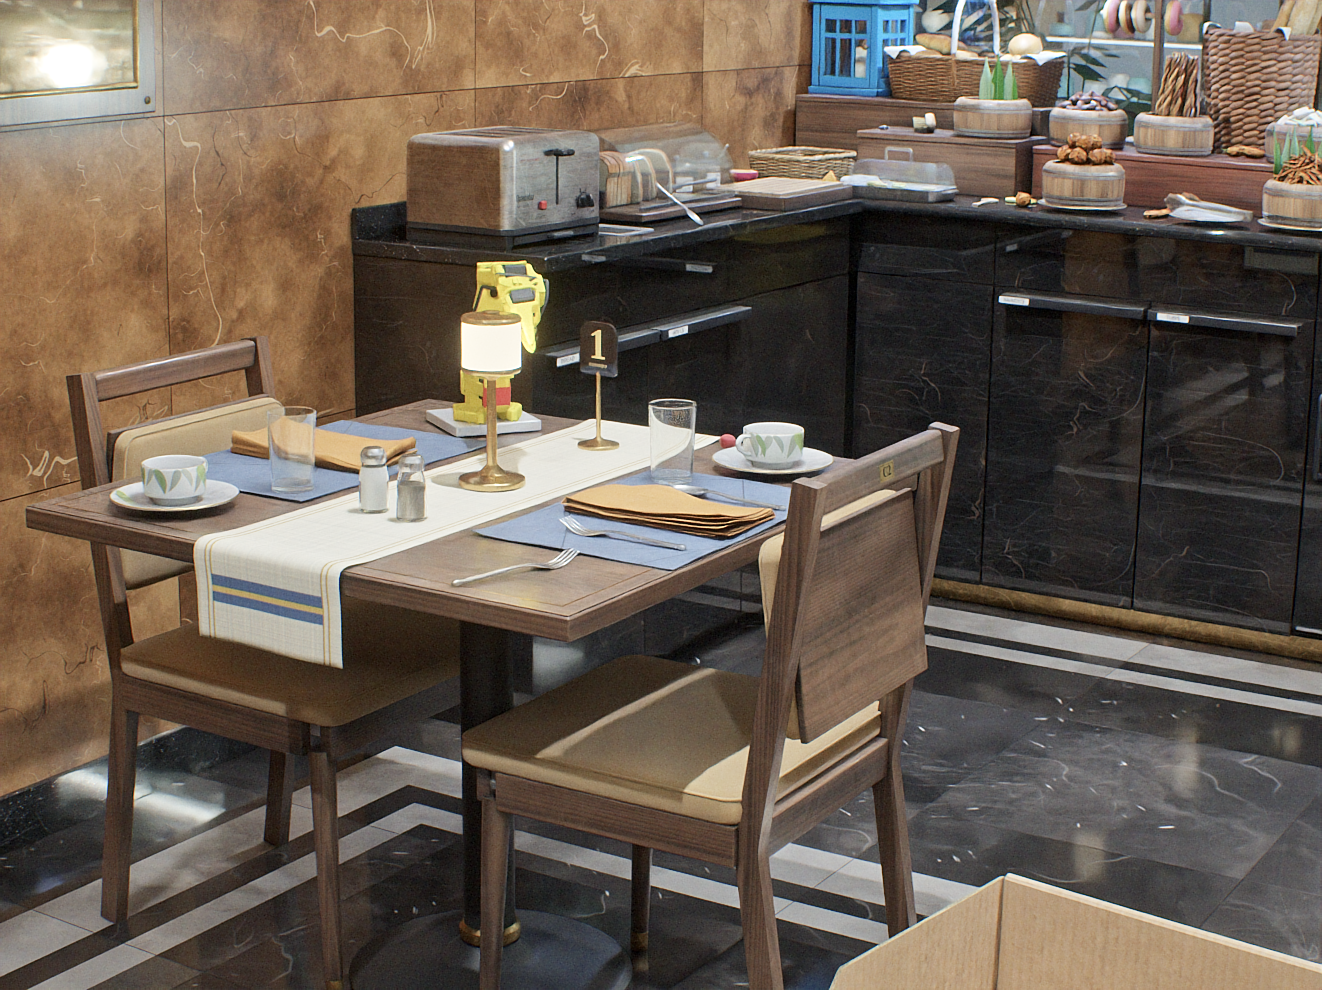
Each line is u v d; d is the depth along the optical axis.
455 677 3.322
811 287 4.972
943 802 3.983
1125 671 4.726
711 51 5.286
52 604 3.707
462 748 2.935
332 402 4.274
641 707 3.023
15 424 3.581
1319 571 4.701
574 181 4.225
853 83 5.611
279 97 4.020
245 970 3.268
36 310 3.586
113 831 3.366
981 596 5.204
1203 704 4.516
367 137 4.251
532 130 4.270
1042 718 4.430
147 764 3.939
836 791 2.930
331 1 4.102
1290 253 4.600
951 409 5.095
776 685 2.677
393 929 3.387
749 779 2.724
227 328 3.991
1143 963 2.795
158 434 3.279
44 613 3.694
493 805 2.937
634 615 4.515
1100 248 4.826
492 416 3.085
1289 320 4.630
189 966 3.273
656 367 4.458
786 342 4.907
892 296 5.118
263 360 3.539
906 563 2.943
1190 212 4.808
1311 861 3.711
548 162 4.148
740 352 4.739
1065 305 4.864
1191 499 4.827
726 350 4.687
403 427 3.483
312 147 4.119
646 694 3.076
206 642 3.276
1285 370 4.656
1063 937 2.870
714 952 3.368
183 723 3.218
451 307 4.159
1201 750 4.250
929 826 3.872
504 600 2.567
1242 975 2.702
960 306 5.032
